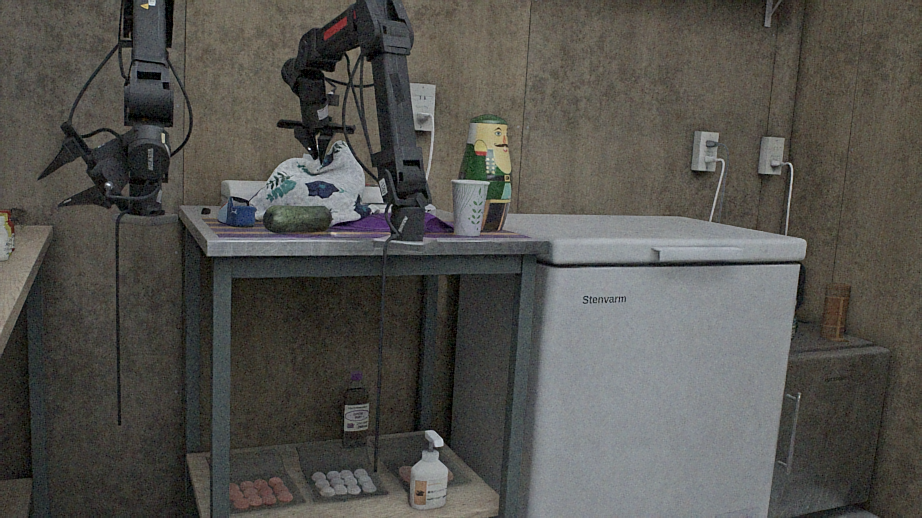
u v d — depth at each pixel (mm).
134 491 1991
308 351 2117
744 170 2614
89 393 1911
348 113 2056
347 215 1666
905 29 2269
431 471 1743
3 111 1741
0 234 1336
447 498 1817
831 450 2267
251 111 1958
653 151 2456
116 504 1978
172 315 1961
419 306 2224
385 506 1760
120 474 1971
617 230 1931
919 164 2238
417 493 1743
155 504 2018
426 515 1729
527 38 2224
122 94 1835
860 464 2331
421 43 2104
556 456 1794
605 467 1856
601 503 1869
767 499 2096
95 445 1935
